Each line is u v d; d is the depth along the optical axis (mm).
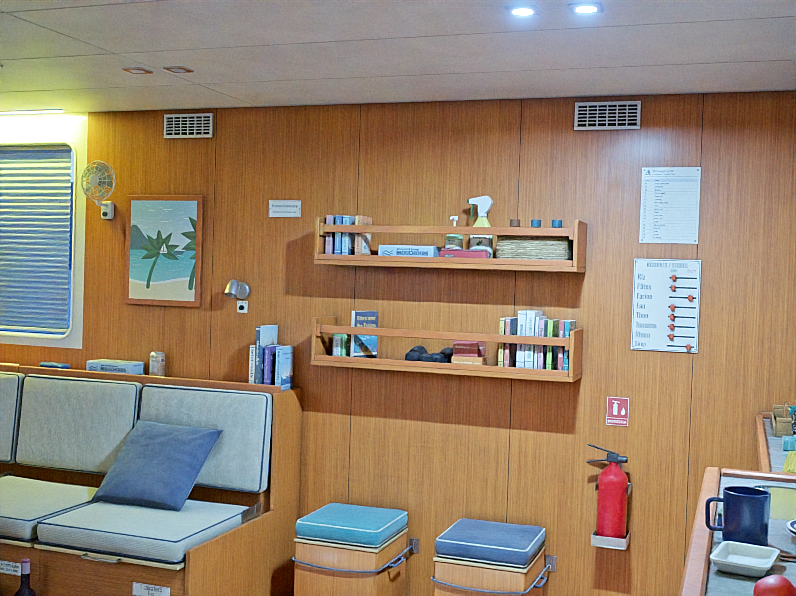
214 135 4183
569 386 3678
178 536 3289
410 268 3888
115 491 3684
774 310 3429
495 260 3554
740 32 2649
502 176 3756
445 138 3832
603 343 3633
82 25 2813
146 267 4288
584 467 3663
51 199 4532
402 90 3641
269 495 3895
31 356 4527
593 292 3643
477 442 3803
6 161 4619
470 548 3425
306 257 4042
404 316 3899
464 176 3807
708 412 3509
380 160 3926
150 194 4296
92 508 3630
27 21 2789
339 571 3601
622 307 3608
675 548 3554
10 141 4550
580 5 2424
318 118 4016
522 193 3730
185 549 3288
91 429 4067
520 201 3733
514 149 3738
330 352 3950
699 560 1523
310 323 4040
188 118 4211
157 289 4270
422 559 3886
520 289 3737
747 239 3456
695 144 3512
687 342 3523
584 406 3660
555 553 3704
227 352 4175
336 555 3604
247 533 3643
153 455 3741
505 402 3763
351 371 3980
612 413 3622
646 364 3581
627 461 3547
